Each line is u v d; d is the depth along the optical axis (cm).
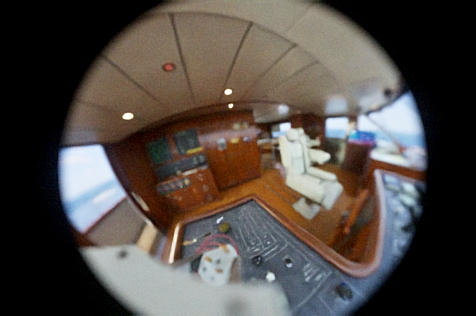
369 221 20.3
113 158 54.7
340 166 209.0
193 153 159.7
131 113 39.5
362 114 108.3
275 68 47.1
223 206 53.9
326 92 77.9
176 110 79.6
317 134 266.8
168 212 142.5
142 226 111.0
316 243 21.5
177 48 16.8
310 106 148.7
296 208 127.1
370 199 31.9
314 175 113.1
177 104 68.3
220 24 11.9
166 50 15.2
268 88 84.6
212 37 17.3
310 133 292.2
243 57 34.1
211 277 5.0
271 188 201.9
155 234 103.4
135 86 22.6
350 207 48.6
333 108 134.1
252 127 211.2
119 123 37.9
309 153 119.9
